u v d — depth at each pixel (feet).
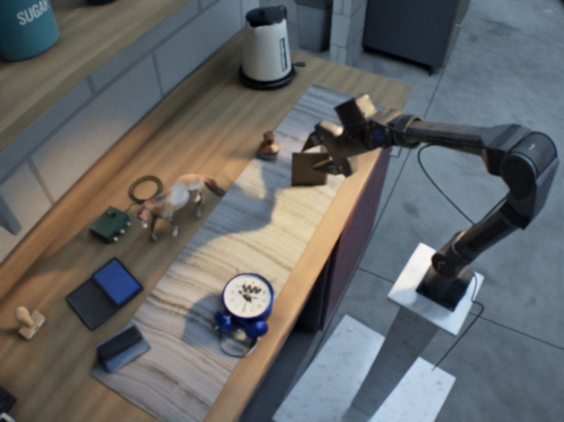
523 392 5.283
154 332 2.863
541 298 6.195
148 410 2.525
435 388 5.372
